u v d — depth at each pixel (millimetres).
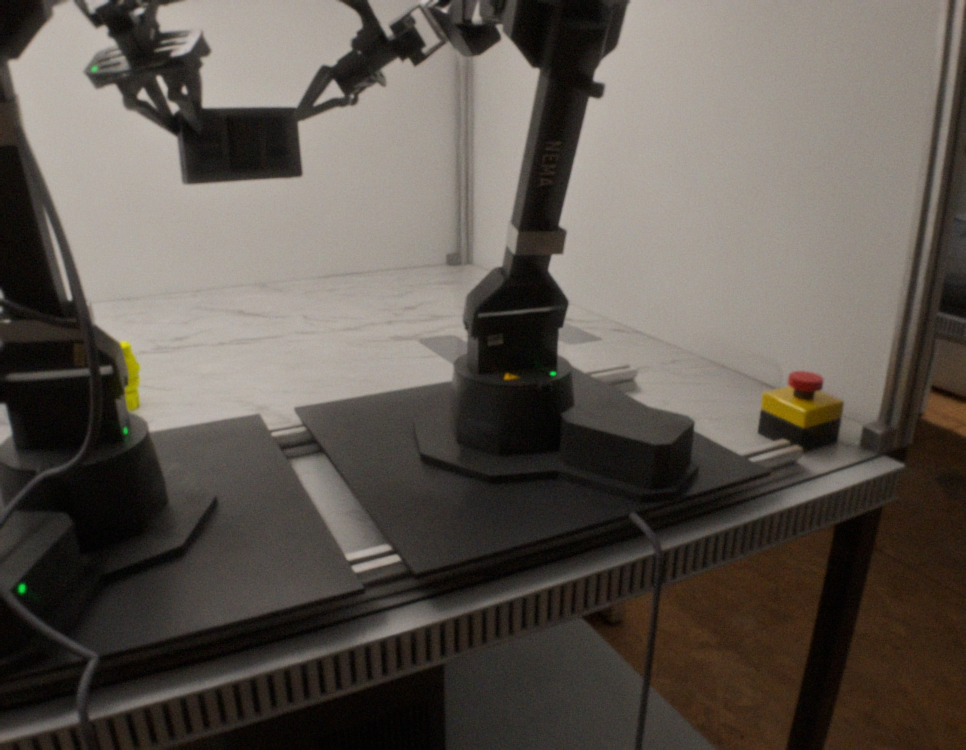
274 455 776
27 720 474
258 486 713
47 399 586
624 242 1325
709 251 1141
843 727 1594
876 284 891
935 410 3325
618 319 1375
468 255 1866
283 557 600
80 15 1367
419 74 1704
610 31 603
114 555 581
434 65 1713
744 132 1040
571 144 642
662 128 1191
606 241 1372
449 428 820
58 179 1437
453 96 1756
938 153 763
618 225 1333
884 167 855
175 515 642
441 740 1120
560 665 1486
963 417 3244
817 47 908
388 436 822
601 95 605
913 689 1692
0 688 488
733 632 1919
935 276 808
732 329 1122
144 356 1198
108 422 603
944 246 799
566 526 647
